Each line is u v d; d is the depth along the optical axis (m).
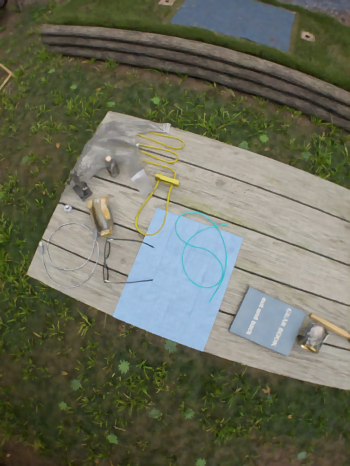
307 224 1.019
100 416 1.477
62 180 1.909
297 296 0.947
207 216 1.038
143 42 1.924
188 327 0.929
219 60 1.914
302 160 1.920
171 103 2.079
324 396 1.465
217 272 0.979
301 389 1.490
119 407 1.496
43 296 1.695
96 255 1.008
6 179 1.944
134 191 1.073
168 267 0.988
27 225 1.833
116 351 1.598
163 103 2.082
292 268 0.975
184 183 1.076
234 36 1.831
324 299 0.938
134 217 1.044
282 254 0.991
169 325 0.932
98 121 2.054
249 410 1.470
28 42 2.405
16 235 1.815
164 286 0.970
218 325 0.929
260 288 0.960
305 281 0.960
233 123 2.015
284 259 0.985
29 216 1.852
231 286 0.965
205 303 0.950
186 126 2.014
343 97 1.711
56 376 1.550
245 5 1.968
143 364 1.550
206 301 0.952
